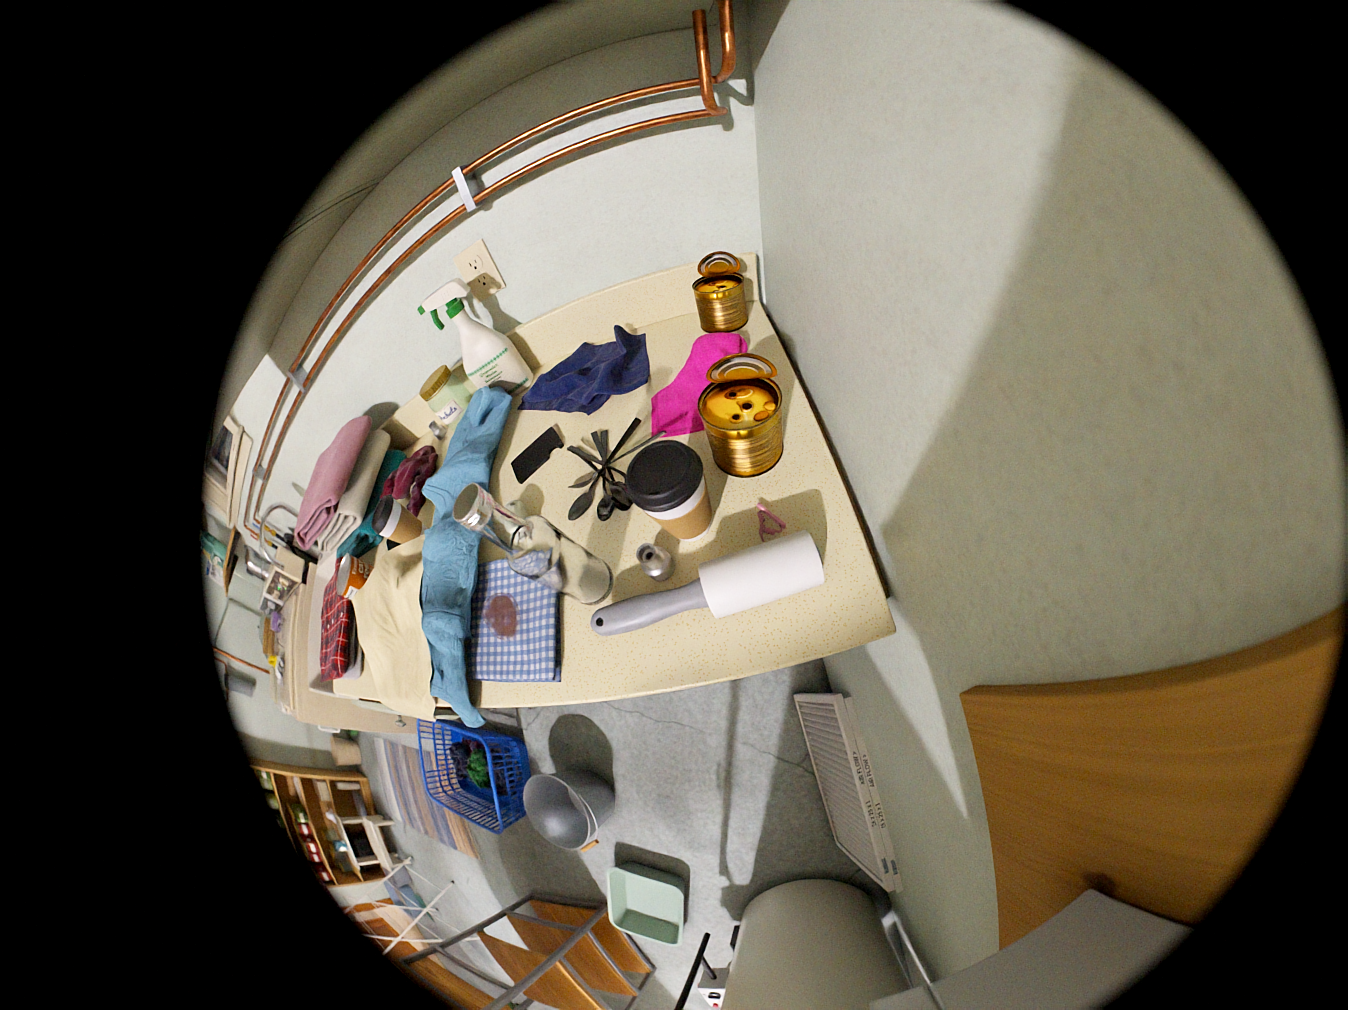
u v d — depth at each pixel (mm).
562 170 213
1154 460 59
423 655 266
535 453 393
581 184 251
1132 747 56
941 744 271
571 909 577
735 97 181
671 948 571
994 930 114
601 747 987
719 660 292
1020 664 152
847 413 347
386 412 376
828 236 231
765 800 919
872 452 311
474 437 393
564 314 426
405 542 312
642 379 434
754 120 226
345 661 199
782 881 768
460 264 253
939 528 224
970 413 158
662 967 496
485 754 843
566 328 453
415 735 873
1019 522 141
